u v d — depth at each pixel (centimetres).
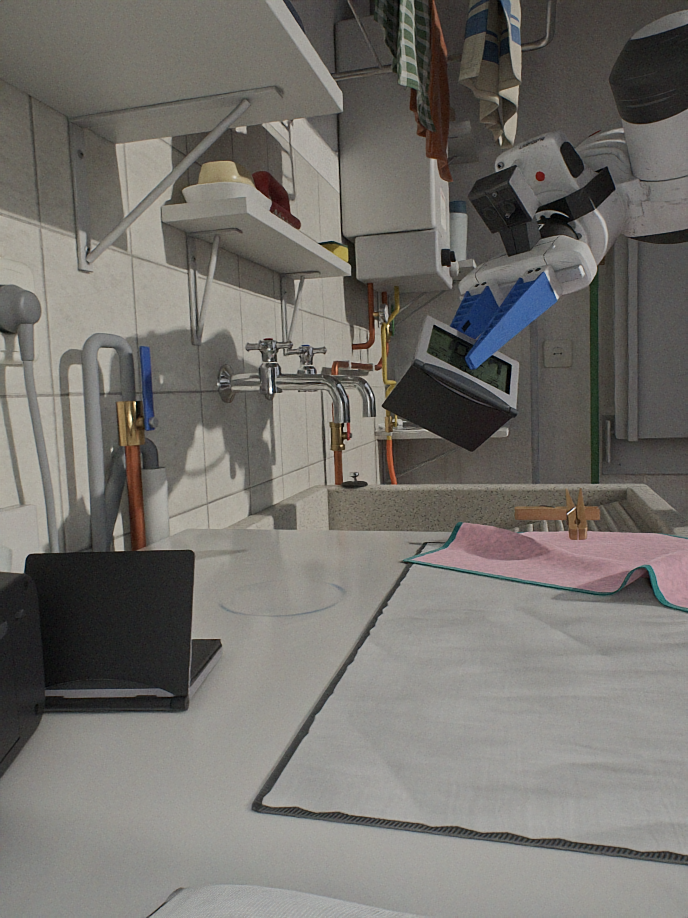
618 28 201.4
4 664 27.6
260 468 113.3
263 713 31.9
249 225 86.8
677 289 199.5
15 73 57.3
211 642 38.7
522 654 37.5
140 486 70.7
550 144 59.2
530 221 58.4
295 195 132.3
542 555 56.3
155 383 81.8
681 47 54.3
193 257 90.1
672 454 208.1
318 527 129.3
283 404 124.3
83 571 34.6
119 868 21.8
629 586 49.0
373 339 171.0
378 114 159.1
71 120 66.5
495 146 212.9
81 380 68.3
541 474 219.2
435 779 25.9
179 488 87.1
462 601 47.1
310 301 140.5
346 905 12.5
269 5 48.8
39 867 22.0
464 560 57.5
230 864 21.8
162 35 52.2
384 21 79.3
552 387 215.8
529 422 218.5
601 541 62.8
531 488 126.3
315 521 127.6
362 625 43.3
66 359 66.1
